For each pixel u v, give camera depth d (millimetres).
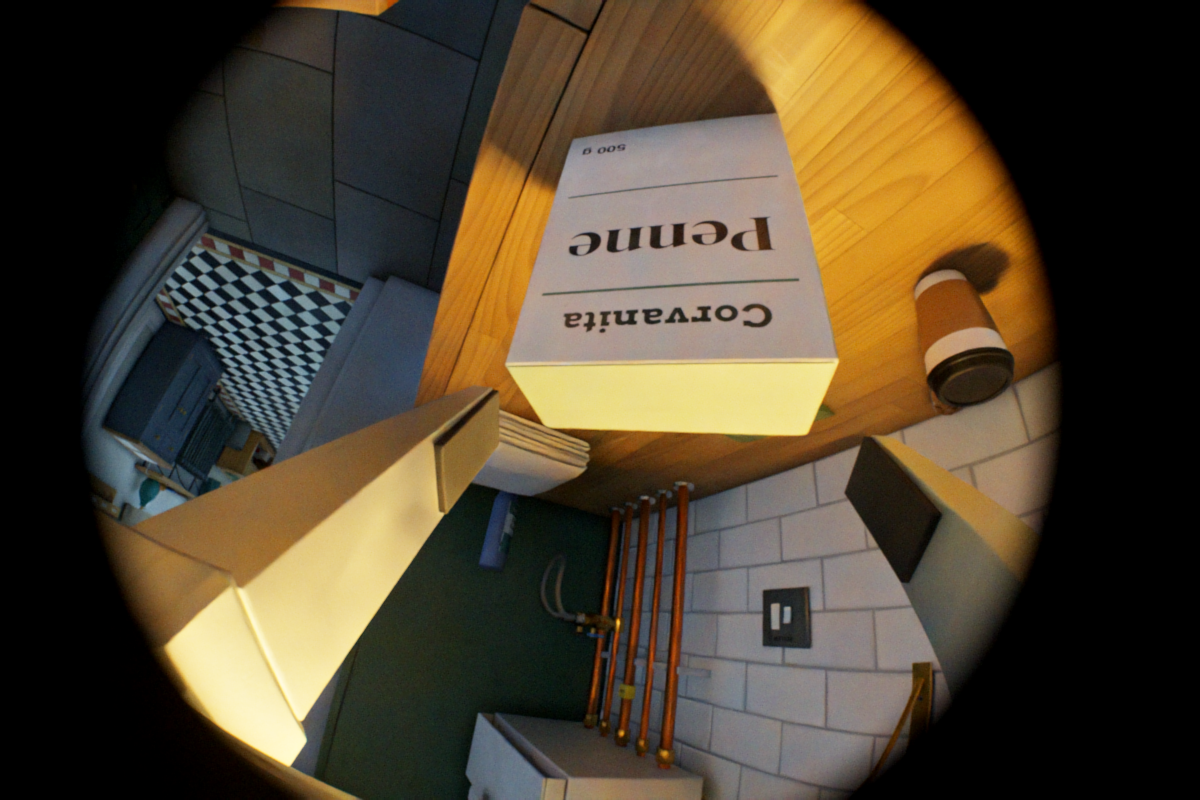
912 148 250
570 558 1084
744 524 768
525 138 301
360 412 1530
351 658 810
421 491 80
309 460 68
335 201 1496
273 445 4530
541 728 775
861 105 237
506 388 630
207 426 3292
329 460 68
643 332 186
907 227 302
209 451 3470
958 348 282
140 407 2218
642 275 205
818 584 584
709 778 609
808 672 542
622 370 185
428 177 1362
